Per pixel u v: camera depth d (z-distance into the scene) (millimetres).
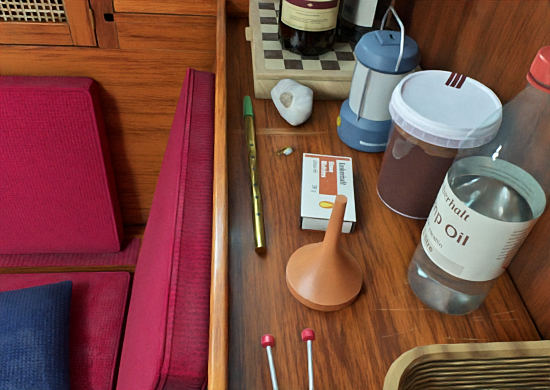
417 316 501
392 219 596
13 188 1090
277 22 855
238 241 554
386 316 499
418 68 774
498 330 496
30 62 986
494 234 413
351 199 582
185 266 564
